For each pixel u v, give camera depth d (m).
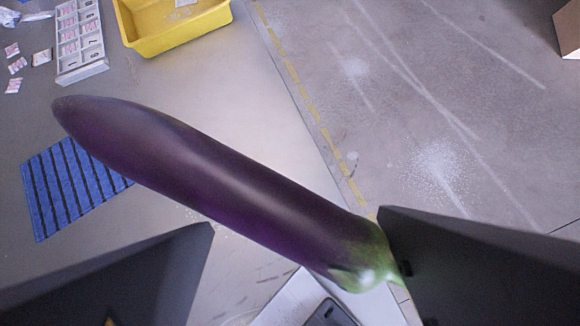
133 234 0.374
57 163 0.428
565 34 1.254
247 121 0.416
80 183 0.410
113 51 0.508
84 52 0.512
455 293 0.051
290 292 0.313
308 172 0.374
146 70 0.480
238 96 0.435
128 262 0.054
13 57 0.539
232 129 0.414
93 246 0.376
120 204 0.393
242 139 0.406
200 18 0.454
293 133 0.398
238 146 0.402
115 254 0.057
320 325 0.289
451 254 0.051
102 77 0.488
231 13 0.480
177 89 0.456
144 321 0.057
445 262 0.054
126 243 0.371
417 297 0.070
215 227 0.363
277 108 0.417
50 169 0.426
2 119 0.483
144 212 0.384
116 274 0.051
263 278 0.333
